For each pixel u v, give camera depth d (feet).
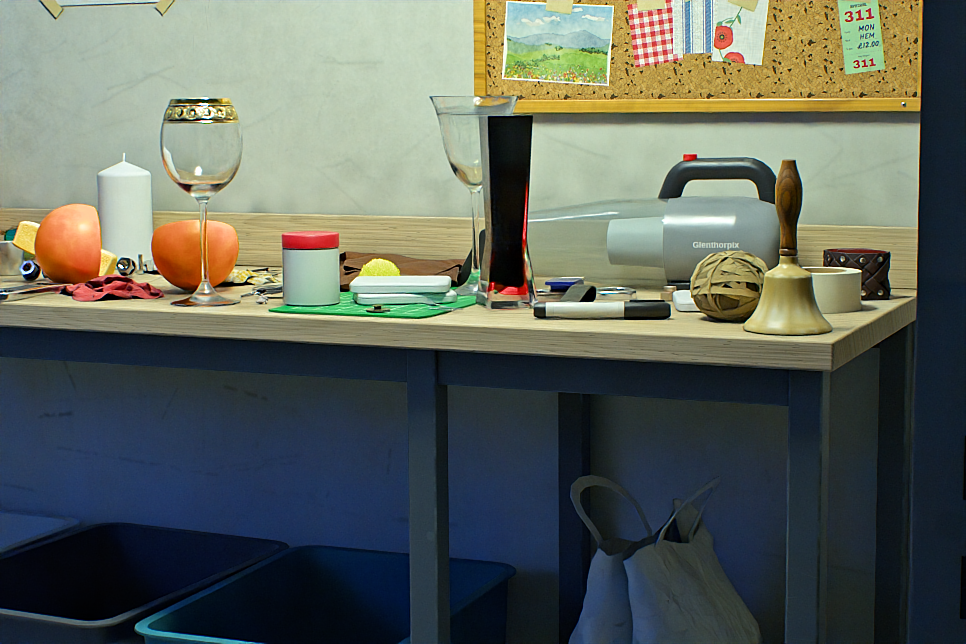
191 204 7.945
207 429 8.045
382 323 5.837
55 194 8.238
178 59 7.887
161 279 7.238
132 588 8.077
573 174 7.196
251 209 7.822
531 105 7.184
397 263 7.081
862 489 6.863
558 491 7.213
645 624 5.978
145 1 7.913
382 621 7.550
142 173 7.695
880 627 6.735
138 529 8.037
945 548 1.828
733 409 7.036
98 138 8.106
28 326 6.421
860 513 6.877
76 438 8.347
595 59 7.067
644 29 6.971
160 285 6.999
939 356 1.809
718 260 5.683
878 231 6.668
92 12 8.042
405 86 7.454
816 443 5.359
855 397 6.834
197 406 8.053
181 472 8.129
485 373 5.798
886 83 6.620
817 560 5.399
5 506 8.564
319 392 7.788
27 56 8.214
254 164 7.791
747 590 7.097
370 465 7.726
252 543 7.773
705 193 6.983
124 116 8.036
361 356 5.976
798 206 5.419
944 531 1.827
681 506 6.130
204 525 8.111
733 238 6.446
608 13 7.024
